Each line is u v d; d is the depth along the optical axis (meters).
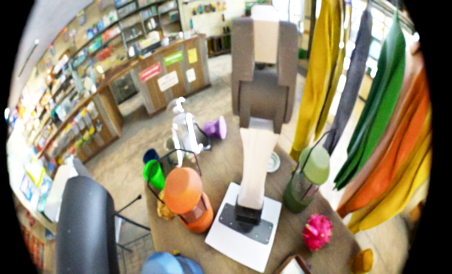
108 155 1.880
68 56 1.563
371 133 0.213
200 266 0.345
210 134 0.668
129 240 1.013
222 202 0.488
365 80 1.710
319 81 0.385
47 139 1.072
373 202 0.248
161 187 0.530
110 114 1.921
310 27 3.006
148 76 1.986
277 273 0.261
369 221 0.229
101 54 2.328
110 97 2.057
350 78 0.248
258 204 0.289
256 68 0.501
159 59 1.955
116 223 1.019
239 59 0.158
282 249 0.341
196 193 0.308
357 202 0.299
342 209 0.411
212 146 0.673
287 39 0.129
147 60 1.848
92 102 1.484
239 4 3.785
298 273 0.247
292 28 0.122
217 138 0.703
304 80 2.633
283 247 0.345
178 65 2.193
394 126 0.148
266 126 0.198
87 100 1.405
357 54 0.196
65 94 1.781
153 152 0.616
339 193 1.018
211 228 0.418
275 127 0.178
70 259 0.148
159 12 2.648
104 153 1.930
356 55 0.201
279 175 0.521
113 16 1.949
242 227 0.350
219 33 4.073
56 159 1.224
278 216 0.408
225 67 3.397
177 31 3.377
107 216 0.468
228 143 0.672
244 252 0.353
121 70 1.720
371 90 0.335
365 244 0.531
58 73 1.480
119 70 1.794
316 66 0.363
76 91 2.031
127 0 2.110
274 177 0.520
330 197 1.033
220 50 4.112
